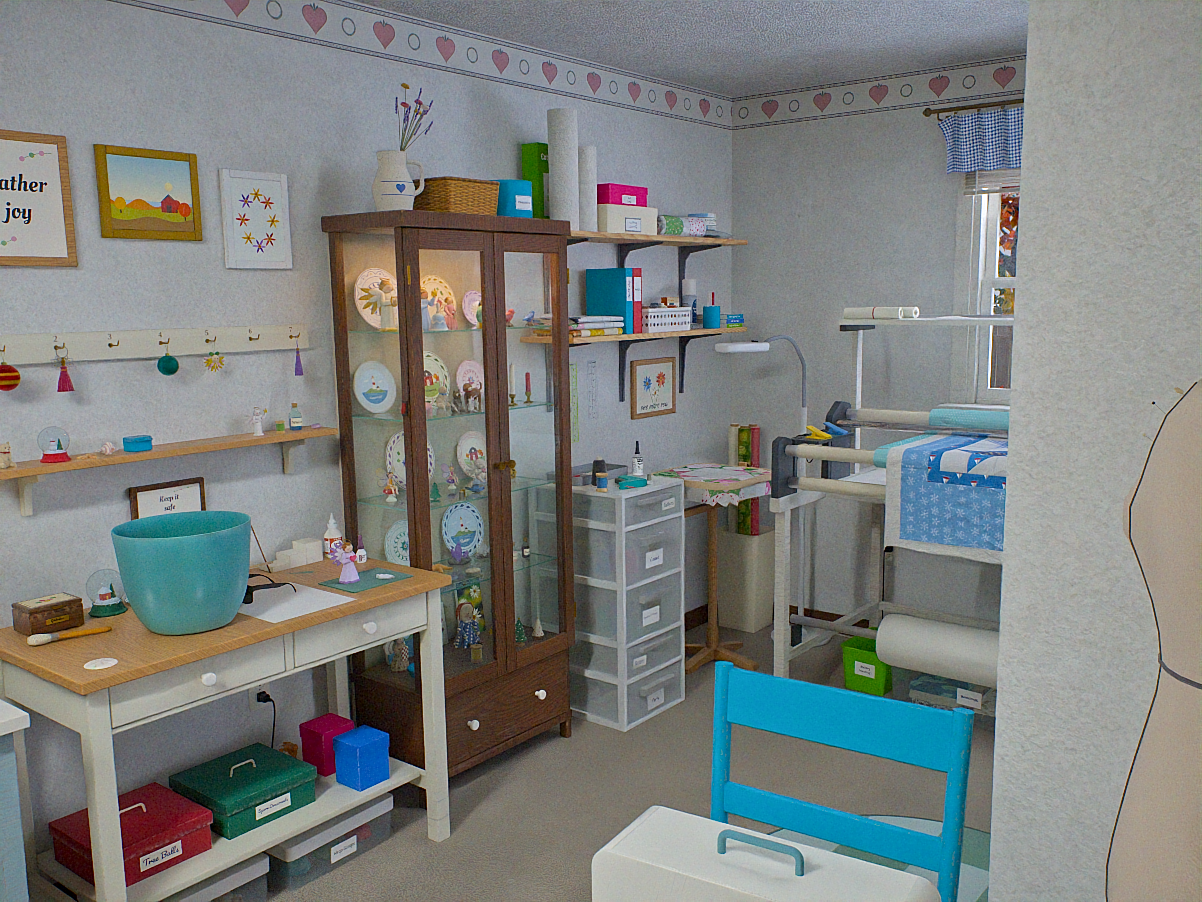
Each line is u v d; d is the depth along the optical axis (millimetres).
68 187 2513
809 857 1472
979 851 2885
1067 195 1359
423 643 2901
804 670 4283
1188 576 1016
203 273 2819
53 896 2419
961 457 3254
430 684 2906
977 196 4120
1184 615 1036
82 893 2400
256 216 2911
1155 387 1326
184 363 2799
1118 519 1373
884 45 3782
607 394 4213
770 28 3509
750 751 3538
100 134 2579
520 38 3593
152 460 2753
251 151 2898
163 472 2780
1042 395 1411
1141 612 1372
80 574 2634
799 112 4533
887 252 4376
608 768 3427
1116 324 1344
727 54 3882
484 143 3573
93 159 2571
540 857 2893
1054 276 1382
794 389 4726
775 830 3009
